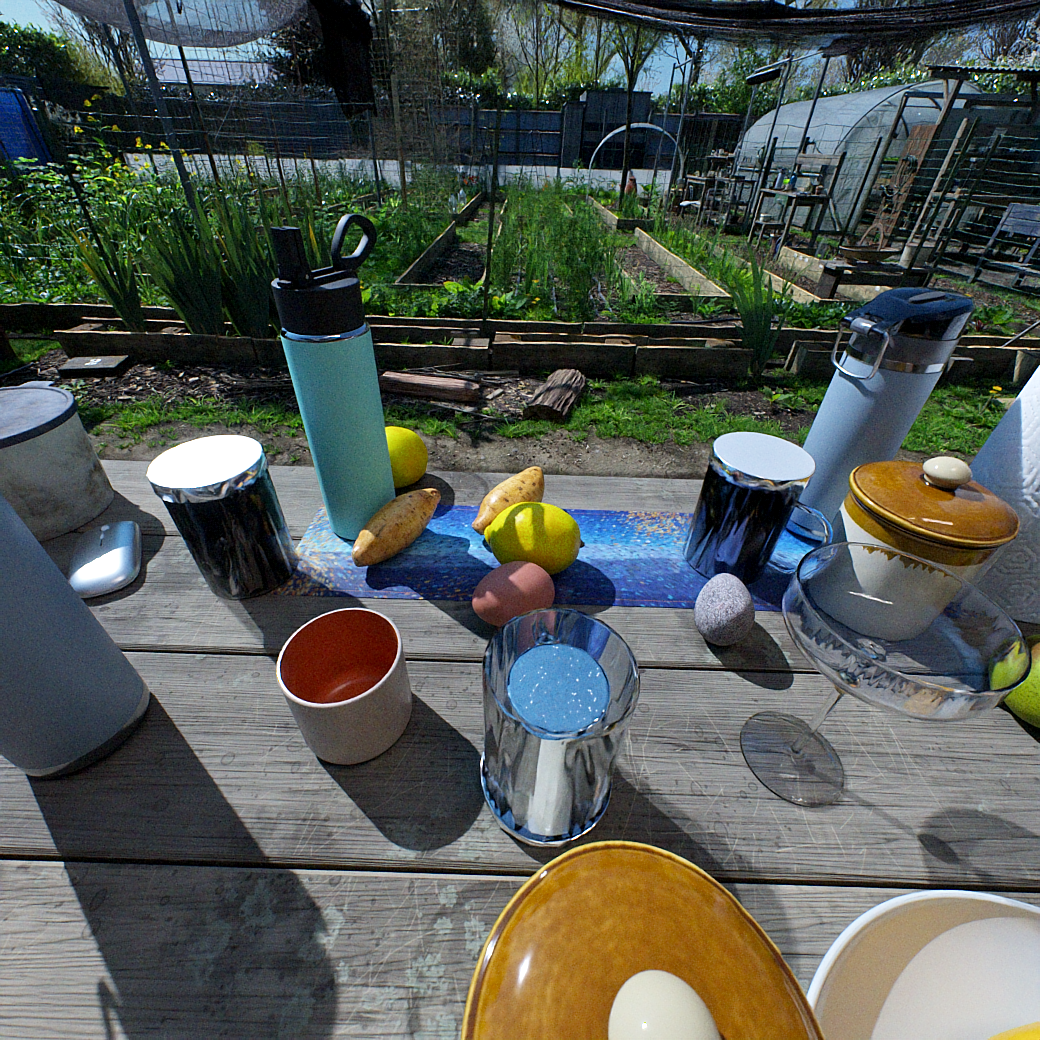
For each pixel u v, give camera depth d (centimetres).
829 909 28.3
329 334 40.1
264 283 280.9
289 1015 24.3
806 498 52.7
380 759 34.5
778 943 27.0
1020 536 42.8
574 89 1576.5
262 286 292.3
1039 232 494.9
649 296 372.1
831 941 27.2
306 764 34.1
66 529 52.6
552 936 16.6
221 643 42.0
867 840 31.3
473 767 34.2
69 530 52.9
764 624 45.4
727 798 33.1
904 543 38.4
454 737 35.9
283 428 239.1
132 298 293.4
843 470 48.9
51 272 418.1
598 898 17.4
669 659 42.0
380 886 28.6
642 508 59.6
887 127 1005.2
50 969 25.4
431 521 56.3
